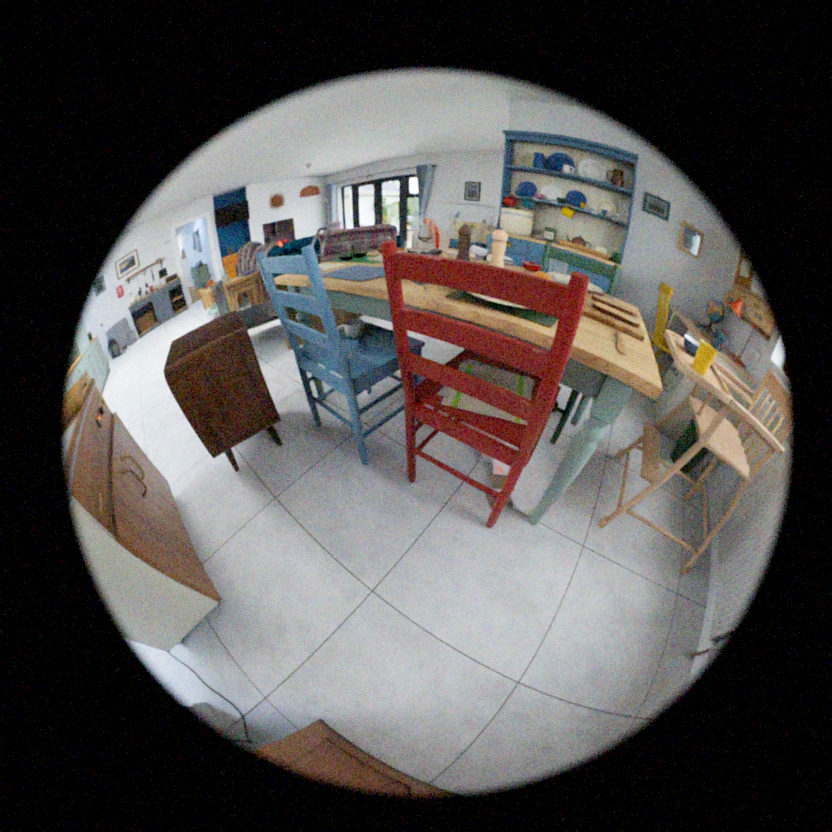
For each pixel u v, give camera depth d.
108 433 0.480
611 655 0.587
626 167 1.001
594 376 0.555
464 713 0.511
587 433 0.630
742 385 0.560
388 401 1.537
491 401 0.629
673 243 1.218
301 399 1.541
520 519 1.030
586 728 0.386
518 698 0.536
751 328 0.756
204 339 0.790
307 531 0.959
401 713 0.511
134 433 1.269
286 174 3.620
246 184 3.309
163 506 0.695
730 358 0.858
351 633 0.701
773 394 0.372
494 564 0.897
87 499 0.225
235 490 1.057
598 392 0.564
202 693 0.378
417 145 2.911
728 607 0.396
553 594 0.798
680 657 0.465
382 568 0.879
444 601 0.800
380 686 0.577
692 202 0.793
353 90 0.866
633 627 0.645
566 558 0.897
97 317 1.967
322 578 0.831
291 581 0.807
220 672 0.482
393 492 1.113
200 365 0.730
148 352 2.414
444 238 1.178
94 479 0.291
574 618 0.722
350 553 0.911
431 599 0.805
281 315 0.897
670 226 1.133
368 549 0.928
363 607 0.771
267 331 2.349
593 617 0.712
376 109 1.381
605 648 0.613
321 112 1.209
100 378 1.695
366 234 3.688
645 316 1.824
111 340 2.392
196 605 0.535
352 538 0.955
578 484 1.150
